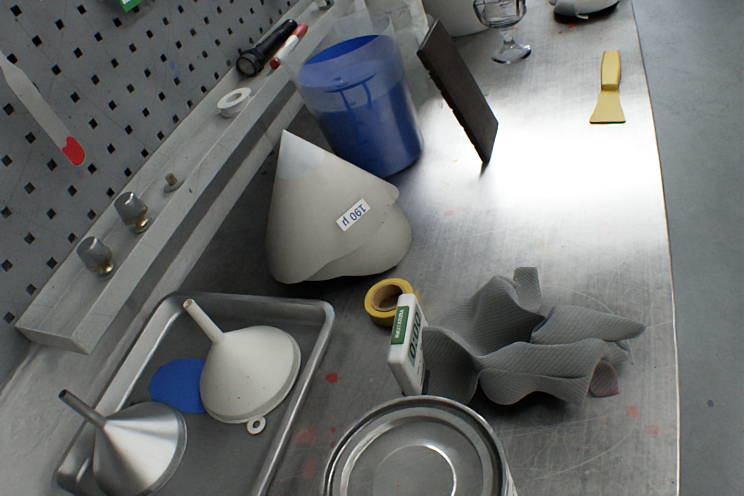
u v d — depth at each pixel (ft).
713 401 3.815
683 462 3.578
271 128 3.057
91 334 1.486
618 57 2.429
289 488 1.434
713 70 6.895
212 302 2.025
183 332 2.047
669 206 5.433
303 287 2.031
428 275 1.867
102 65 1.907
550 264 1.719
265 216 2.467
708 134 6.008
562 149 2.121
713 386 3.902
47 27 1.677
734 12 7.856
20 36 1.586
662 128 6.373
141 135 2.101
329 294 1.959
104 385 1.986
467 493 0.889
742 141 5.723
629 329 1.324
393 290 1.829
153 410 1.686
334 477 0.970
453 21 3.160
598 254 1.678
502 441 1.341
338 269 1.897
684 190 5.516
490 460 0.898
